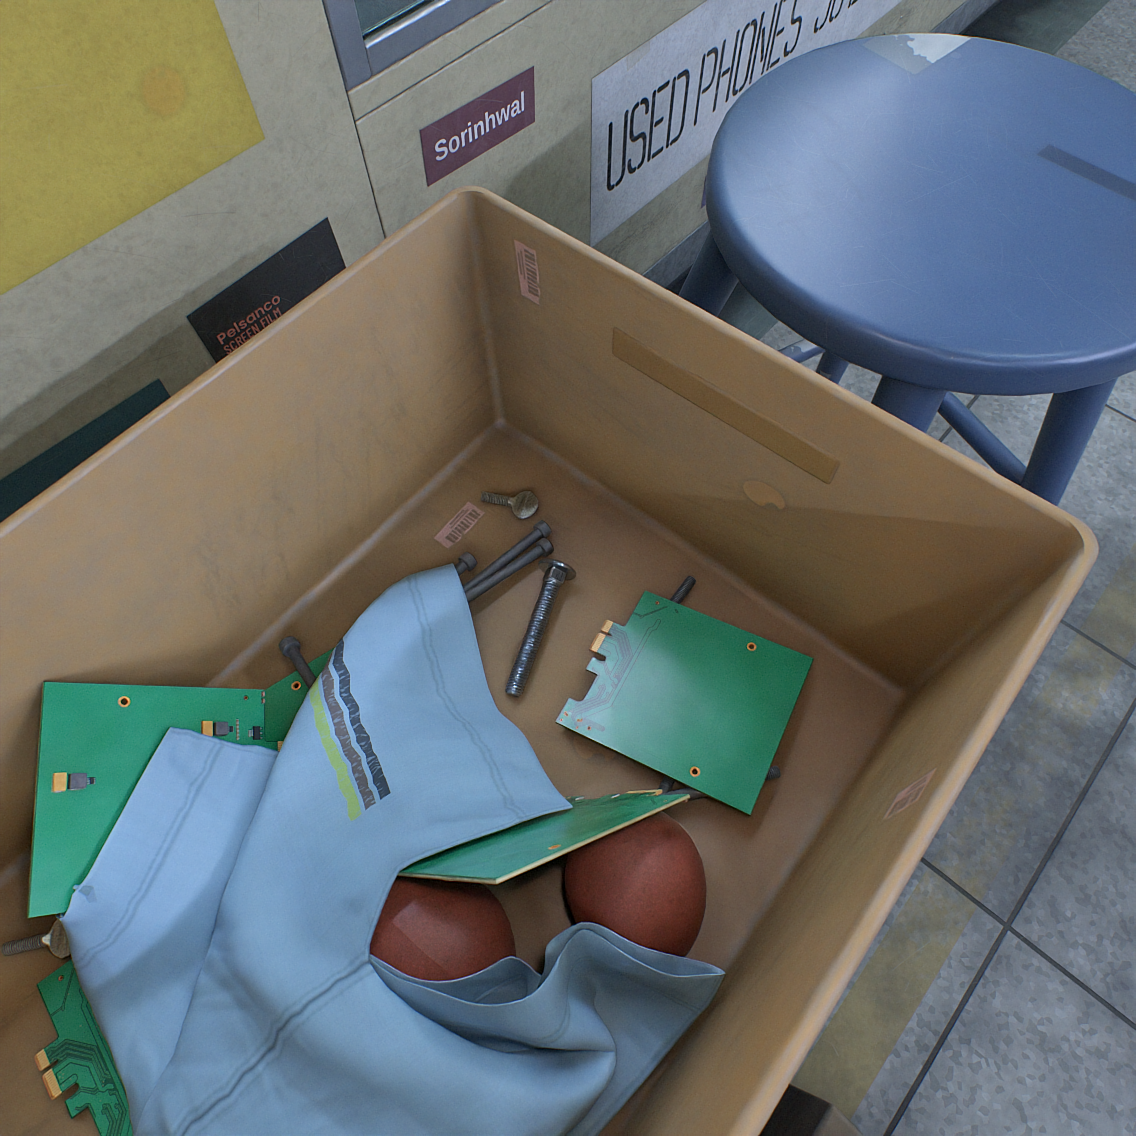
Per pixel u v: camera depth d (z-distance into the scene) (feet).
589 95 2.041
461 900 1.042
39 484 1.497
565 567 1.393
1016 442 2.990
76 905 0.991
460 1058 0.932
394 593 1.347
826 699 1.342
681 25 2.157
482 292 1.325
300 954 1.028
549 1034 0.931
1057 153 1.506
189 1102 0.996
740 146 1.513
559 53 1.870
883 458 0.992
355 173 1.629
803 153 1.509
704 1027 1.027
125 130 1.244
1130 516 2.830
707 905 1.191
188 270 1.472
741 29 2.390
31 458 1.455
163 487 1.031
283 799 1.157
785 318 1.385
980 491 0.926
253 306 1.629
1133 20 4.334
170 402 0.972
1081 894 2.239
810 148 1.517
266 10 1.301
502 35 1.708
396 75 1.564
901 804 0.835
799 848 1.225
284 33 1.346
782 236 1.394
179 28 1.217
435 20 1.558
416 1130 0.929
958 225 1.415
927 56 1.651
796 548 1.258
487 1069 0.934
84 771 1.057
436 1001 0.957
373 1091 0.933
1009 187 1.463
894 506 1.040
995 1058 2.054
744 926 1.175
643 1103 1.060
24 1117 1.074
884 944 2.184
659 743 1.258
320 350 1.113
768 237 1.391
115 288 1.386
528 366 1.408
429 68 1.614
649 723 1.278
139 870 1.058
